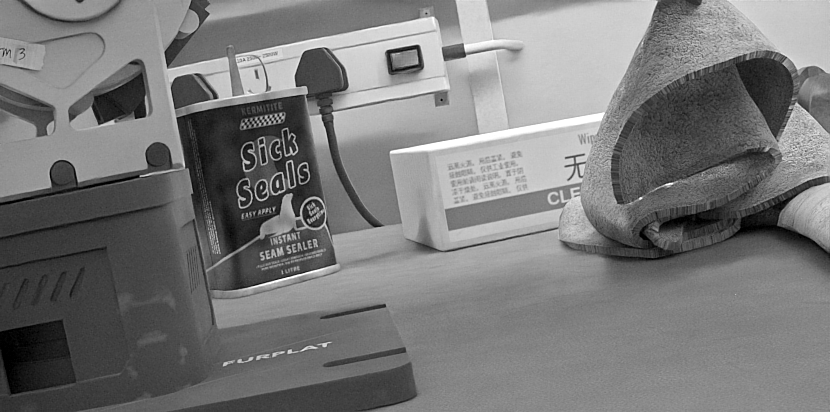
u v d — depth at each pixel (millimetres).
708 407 243
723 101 464
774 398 240
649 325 338
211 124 566
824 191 409
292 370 318
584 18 879
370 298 495
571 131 625
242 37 906
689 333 318
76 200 303
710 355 288
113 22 315
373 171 910
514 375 307
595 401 266
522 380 300
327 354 332
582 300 400
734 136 457
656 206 459
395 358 310
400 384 298
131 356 310
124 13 317
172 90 807
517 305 413
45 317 307
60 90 309
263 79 824
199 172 577
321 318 405
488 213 616
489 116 846
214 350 359
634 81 499
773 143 453
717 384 260
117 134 316
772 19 865
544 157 621
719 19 461
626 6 875
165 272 315
